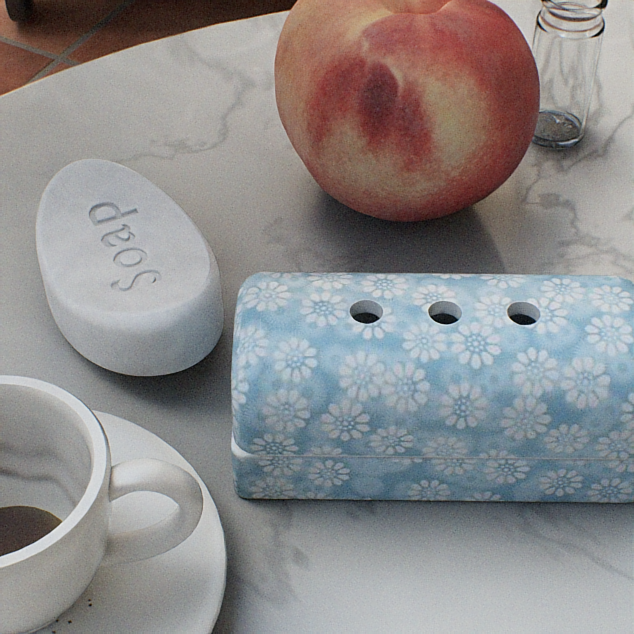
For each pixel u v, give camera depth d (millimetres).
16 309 431
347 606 352
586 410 348
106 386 408
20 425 338
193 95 516
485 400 348
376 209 437
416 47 406
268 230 460
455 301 361
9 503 351
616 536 368
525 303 362
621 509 375
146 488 311
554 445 357
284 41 440
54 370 412
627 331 354
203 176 481
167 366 389
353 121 411
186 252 412
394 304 360
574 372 348
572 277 373
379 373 348
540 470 364
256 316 357
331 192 444
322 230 460
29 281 441
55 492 347
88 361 415
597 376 347
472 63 408
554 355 349
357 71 408
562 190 476
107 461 312
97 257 412
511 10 561
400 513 373
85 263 410
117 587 345
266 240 456
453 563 361
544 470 364
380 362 349
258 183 478
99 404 402
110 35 1848
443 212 438
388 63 405
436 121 406
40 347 419
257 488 372
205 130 500
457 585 356
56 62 1803
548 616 350
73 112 508
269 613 350
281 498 375
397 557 363
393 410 349
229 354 417
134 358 388
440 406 348
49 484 347
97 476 309
